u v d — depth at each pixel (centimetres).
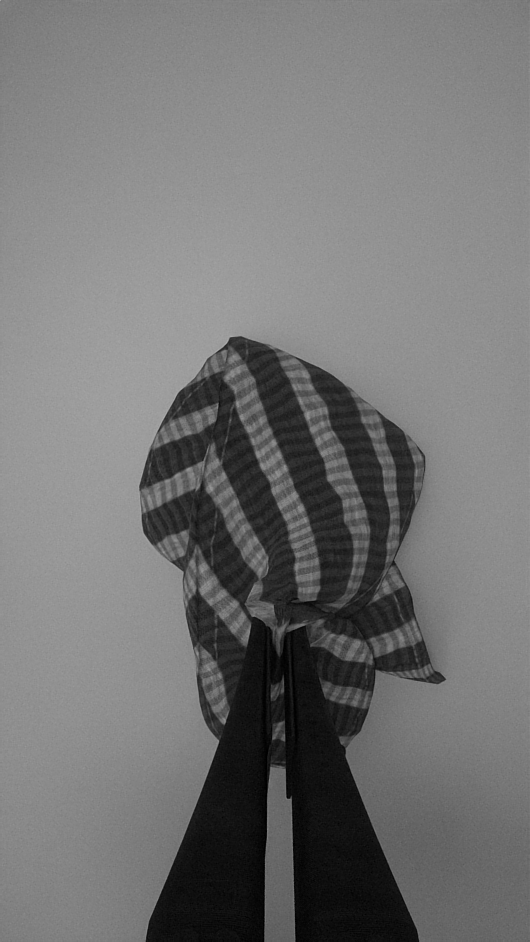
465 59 25.5
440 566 25.7
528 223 25.6
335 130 25.5
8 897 25.9
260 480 22.3
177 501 23.7
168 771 25.8
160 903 13.0
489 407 25.6
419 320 25.6
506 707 25.7
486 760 25.8
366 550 21.9
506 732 25.8
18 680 25.8
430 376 25.6
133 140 25.6
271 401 22.4
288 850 25.8
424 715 25.8
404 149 25.5
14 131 25.6
